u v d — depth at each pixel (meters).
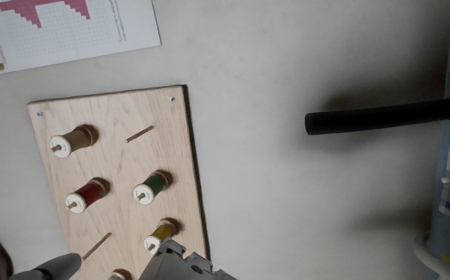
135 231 0.468
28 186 0.449
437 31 0.436
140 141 0.429
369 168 0.488
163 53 0.413
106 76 0.415
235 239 0.503
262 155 0.466
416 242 0.469
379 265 0.543
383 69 0.445
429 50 0.442
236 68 0.427
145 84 0.422
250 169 0.471
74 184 0.439
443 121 0.427
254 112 0.446
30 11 0.385
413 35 0.434
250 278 0.528
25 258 0.481
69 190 0.441
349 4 0.416
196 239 0.481
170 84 0.425
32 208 0.459
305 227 0.508
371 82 0.448
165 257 0.138
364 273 0.545
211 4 0.401
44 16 0.387
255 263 0.520
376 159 0.484
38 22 0.389
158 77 0.421
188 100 0.434
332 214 0.506
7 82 0.407
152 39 0.406
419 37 0.436
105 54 0.406
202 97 0.434
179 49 0.413
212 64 0.422
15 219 0.462
